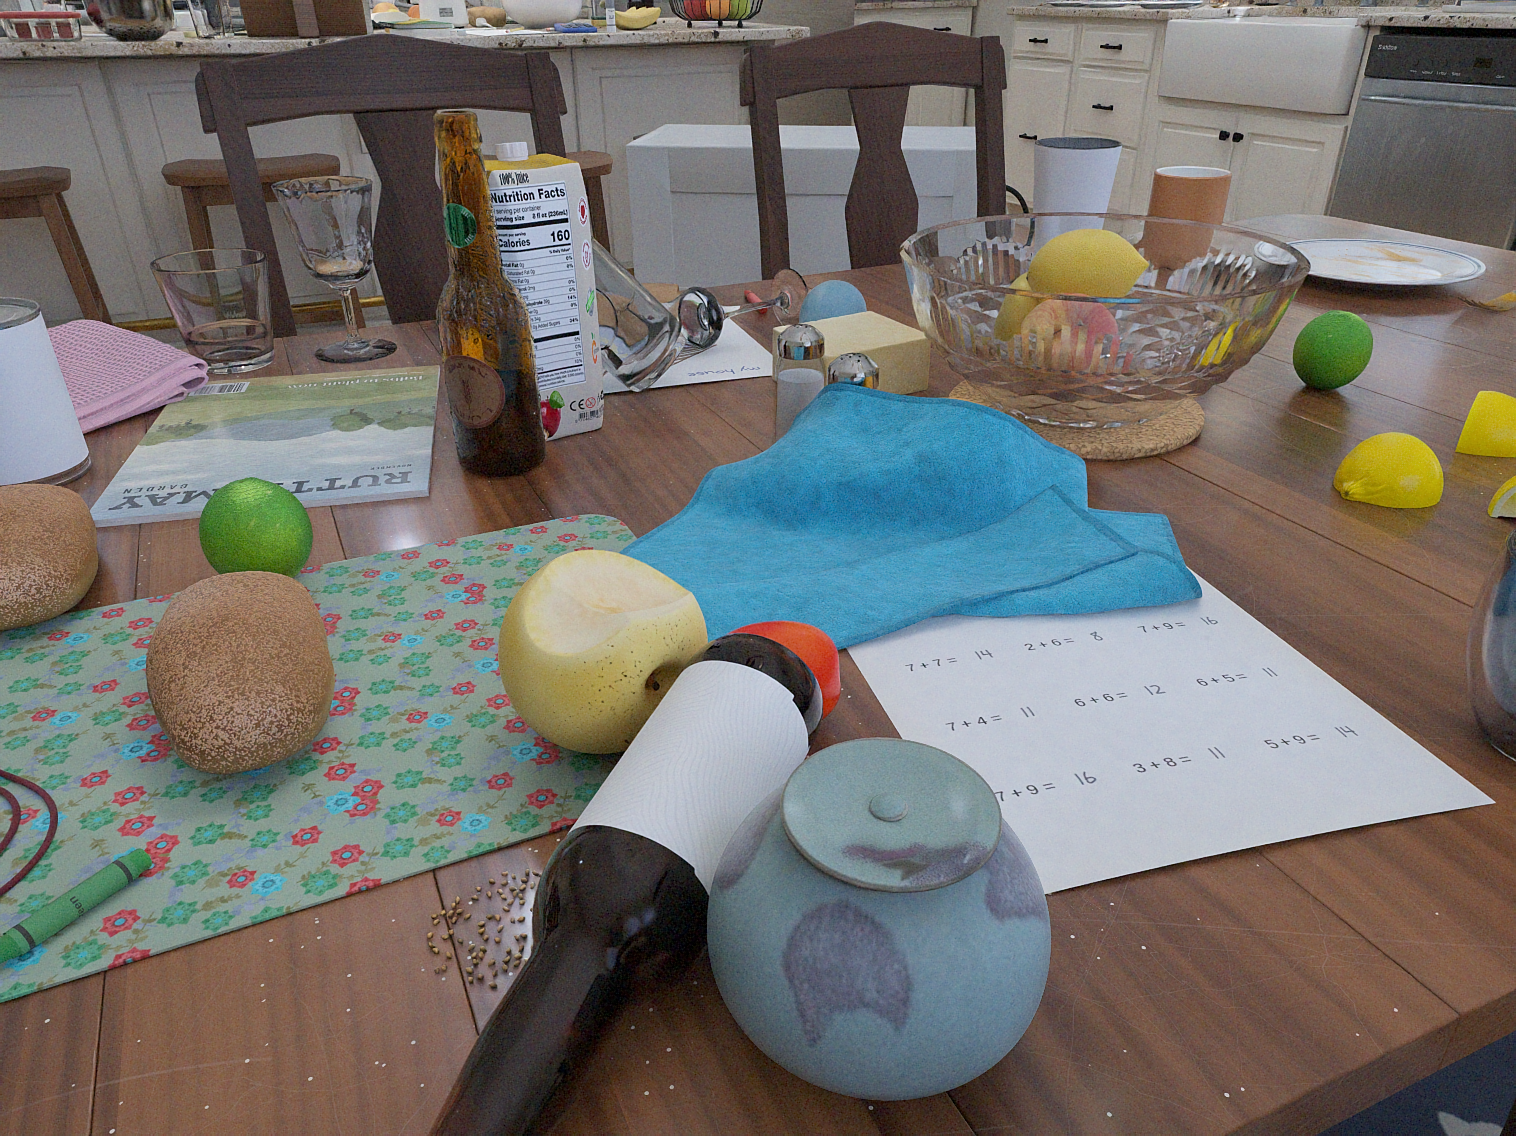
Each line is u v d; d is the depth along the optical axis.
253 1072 0.345
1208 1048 0.349
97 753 0.484
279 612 0.497
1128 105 4.331
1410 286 1.139
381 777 0.467
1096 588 0.575
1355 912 0.399
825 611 0.570
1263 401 0.868
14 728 0.501
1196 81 3.990
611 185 3.565
